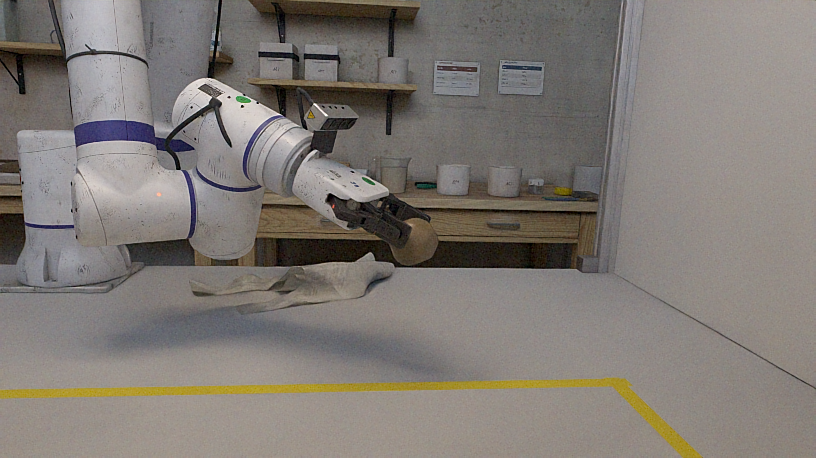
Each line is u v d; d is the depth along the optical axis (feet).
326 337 2.771
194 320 2.937
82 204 2.208
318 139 2.306
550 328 3.007
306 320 2.996
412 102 8.149
